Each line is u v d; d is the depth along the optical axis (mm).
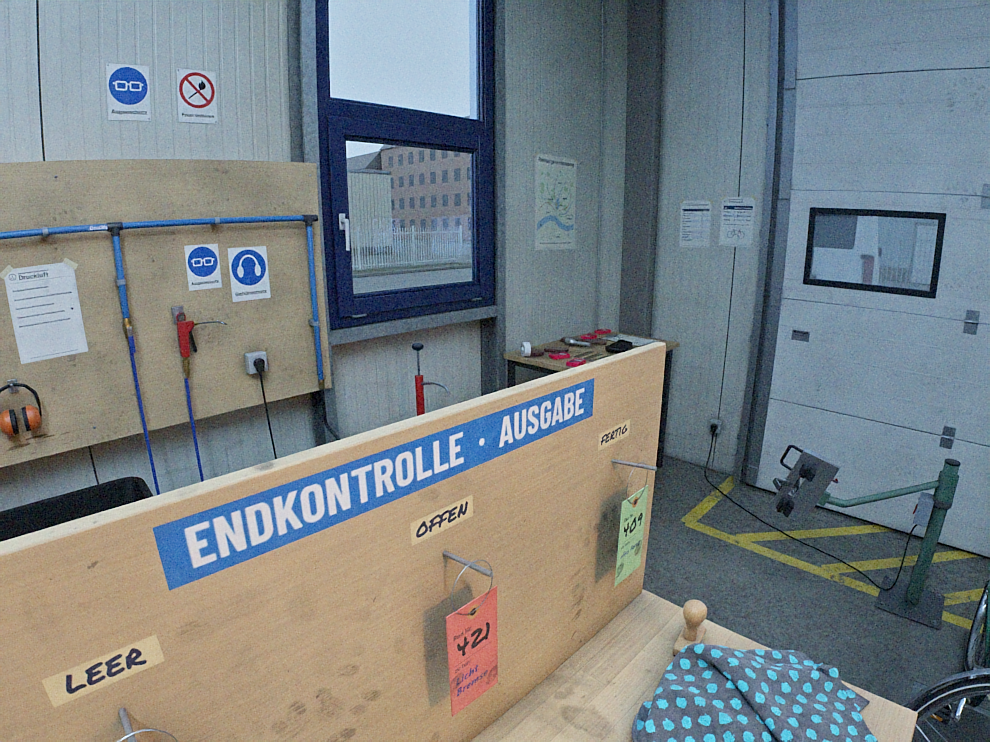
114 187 1543
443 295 2674
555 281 3498
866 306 2557
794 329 2851
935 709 1094
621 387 630
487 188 2749
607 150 3564
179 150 1800
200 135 1841
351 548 391
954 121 2086
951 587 2124
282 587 353
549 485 561
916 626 1920
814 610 2090
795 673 582
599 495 641
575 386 560
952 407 2334
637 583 779
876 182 2402
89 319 1565
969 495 2324
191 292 1791
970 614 1936
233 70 1869
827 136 2519
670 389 3584
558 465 566
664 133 3246
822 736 505
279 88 2013
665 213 3360
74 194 1462
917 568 2015
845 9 2294
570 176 3413
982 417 2238
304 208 2035
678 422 3587
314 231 2085
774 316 2917
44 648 246
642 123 3236
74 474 1731
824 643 1899
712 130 3025
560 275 3524
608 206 3652
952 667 1681
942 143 2147
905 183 2306
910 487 1923
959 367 2284
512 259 3172
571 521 607
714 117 2998
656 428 720
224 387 1939
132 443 1870
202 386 1878
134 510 278
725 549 2574
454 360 2987
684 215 3269
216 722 329
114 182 1540
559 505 582
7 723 233
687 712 555
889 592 2137
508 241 3118
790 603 2148
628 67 3214
